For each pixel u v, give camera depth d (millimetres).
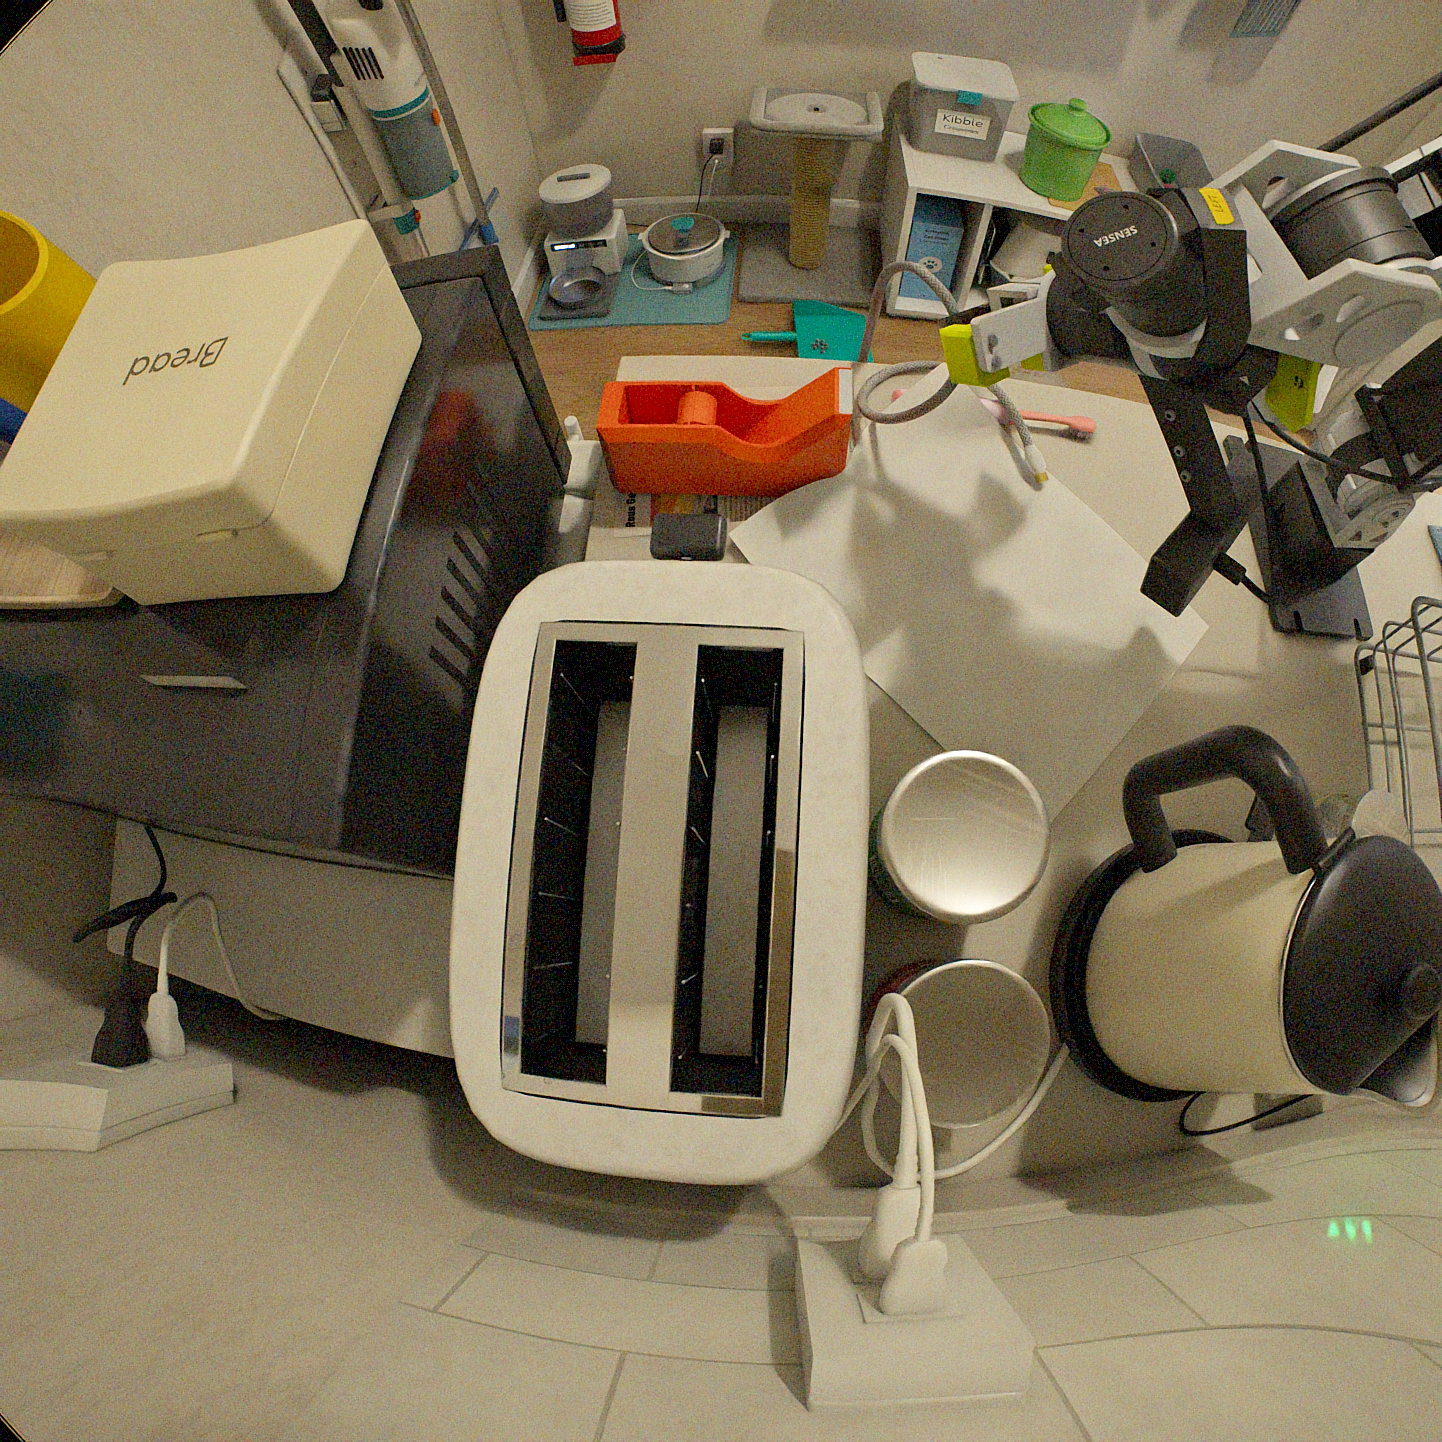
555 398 1609
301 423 243
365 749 301
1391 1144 350
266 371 218
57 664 297
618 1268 286
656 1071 264
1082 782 483
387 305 287
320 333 238
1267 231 219
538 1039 280
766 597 310
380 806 316
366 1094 527
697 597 310
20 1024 432
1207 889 338
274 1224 244
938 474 539
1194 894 347
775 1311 251
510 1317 214
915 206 1395
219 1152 299
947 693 498
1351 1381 180
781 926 278
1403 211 210
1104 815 478
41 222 440
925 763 390
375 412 303
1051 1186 390
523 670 302
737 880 352
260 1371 167
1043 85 1182
